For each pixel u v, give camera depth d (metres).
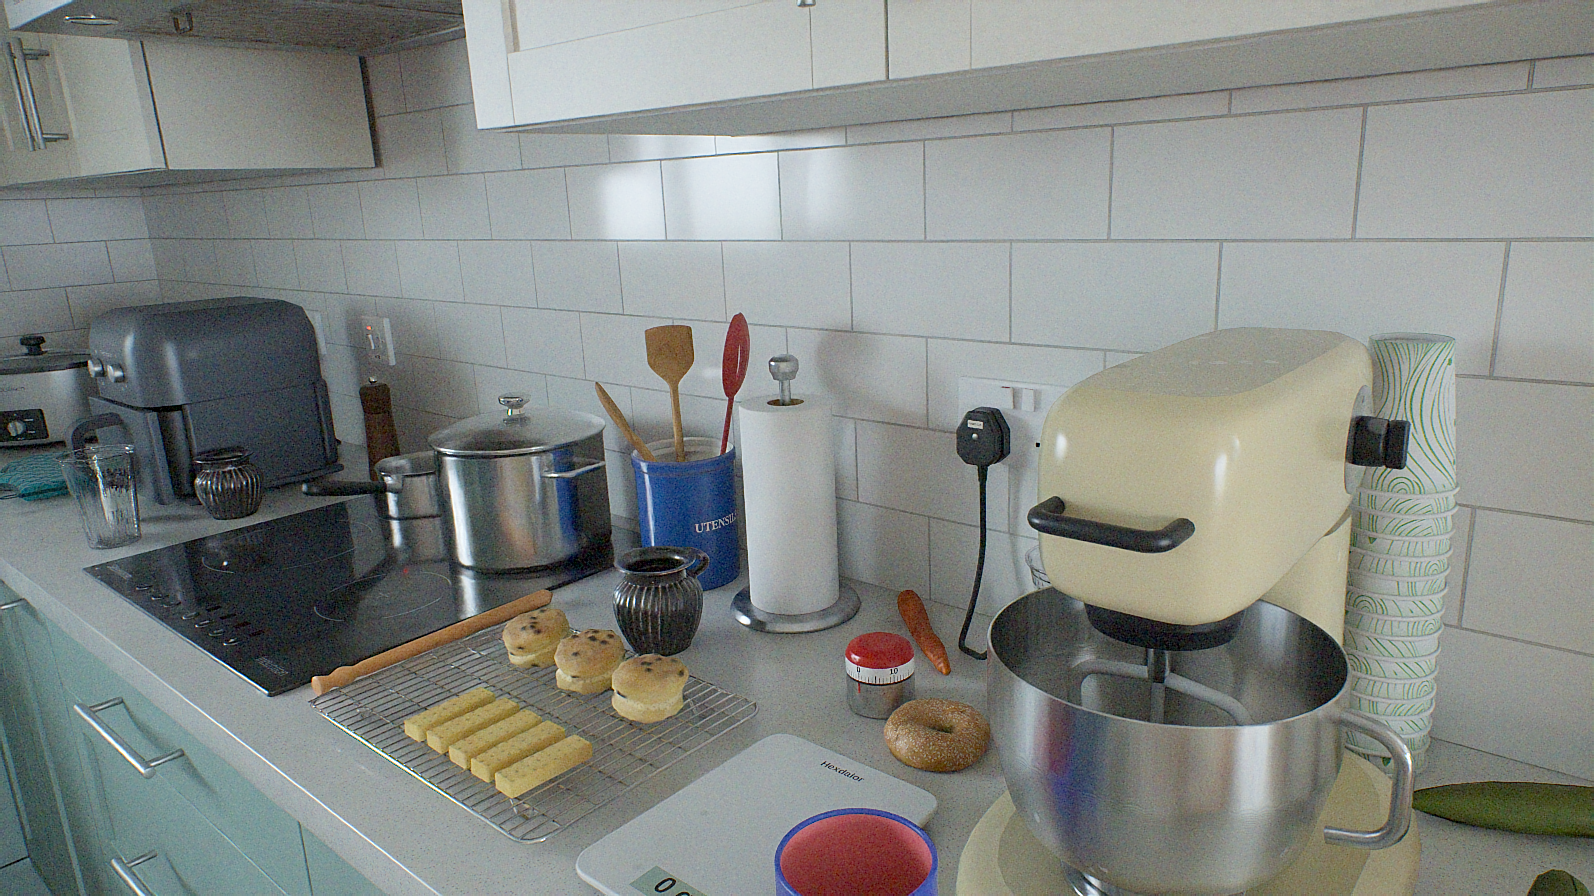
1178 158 0.869
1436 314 0.771
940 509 1.115
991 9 0.586
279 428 1.701
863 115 0.930
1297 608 0.674
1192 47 0.538
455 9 1.301
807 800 0.758
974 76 0.624
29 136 1.700
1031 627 0.686
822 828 0.603
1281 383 0.549
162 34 1.395
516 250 1.528
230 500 1.555
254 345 1.654
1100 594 0.545
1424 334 0.755
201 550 1.417
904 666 0.894
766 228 1.192
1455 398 0.775
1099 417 0.530
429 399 1.797
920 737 0.820
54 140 1.727
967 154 0.999
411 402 1.842
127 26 1.327
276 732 0.928
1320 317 0.824
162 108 1.478
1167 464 0.503
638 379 1.407
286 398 1.703
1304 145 0.804
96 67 1.558
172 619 1.182
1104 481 0.525
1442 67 0.723
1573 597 0.755
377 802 0.813
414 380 1.817
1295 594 0.672
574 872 0.717
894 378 1.117
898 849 0.601
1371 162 0.777
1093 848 0.556
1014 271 0.993
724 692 0.933
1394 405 0.727
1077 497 0.537
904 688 0.900
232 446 1.650
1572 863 0.686
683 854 0.703
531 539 1.265
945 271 1.044
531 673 0.980
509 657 0.998
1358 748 0.789
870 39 0.643
